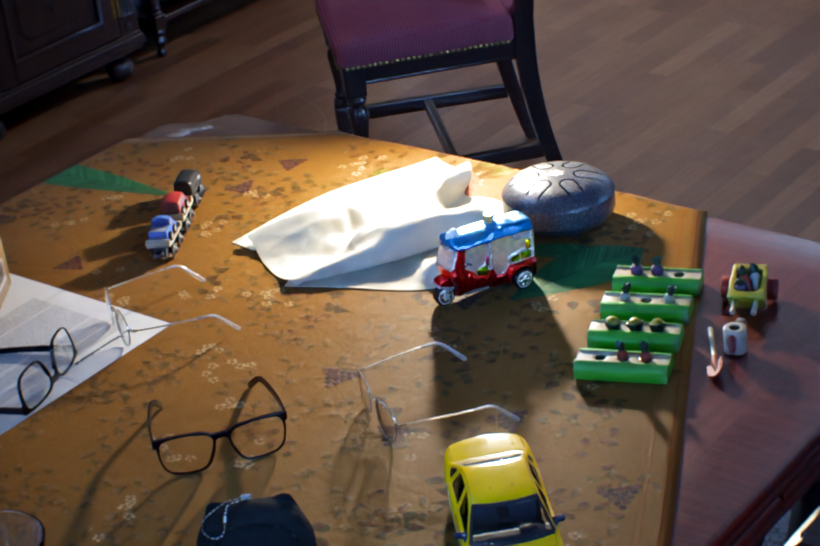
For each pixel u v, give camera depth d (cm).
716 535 156.4
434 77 482.6
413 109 429.4
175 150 251.3
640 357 181.0
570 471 167.8
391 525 163.2
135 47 507.0
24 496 174.3
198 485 172.8
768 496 162.7
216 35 536.7
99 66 497.6
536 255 209.0
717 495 161.7
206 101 486.5
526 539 151.5
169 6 528.3
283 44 521.7
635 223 213.7
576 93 460.8
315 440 177.9
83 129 478.8
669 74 465.9
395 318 199.0
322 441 177.6
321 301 204.7
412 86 478.4
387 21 379.5
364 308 202.0
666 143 425.6
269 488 171.0
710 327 188.0
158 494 172.1
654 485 164.1
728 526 157.6
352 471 172.1
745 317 190.5
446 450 165.8
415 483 169.0
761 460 165.9
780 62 465.5
